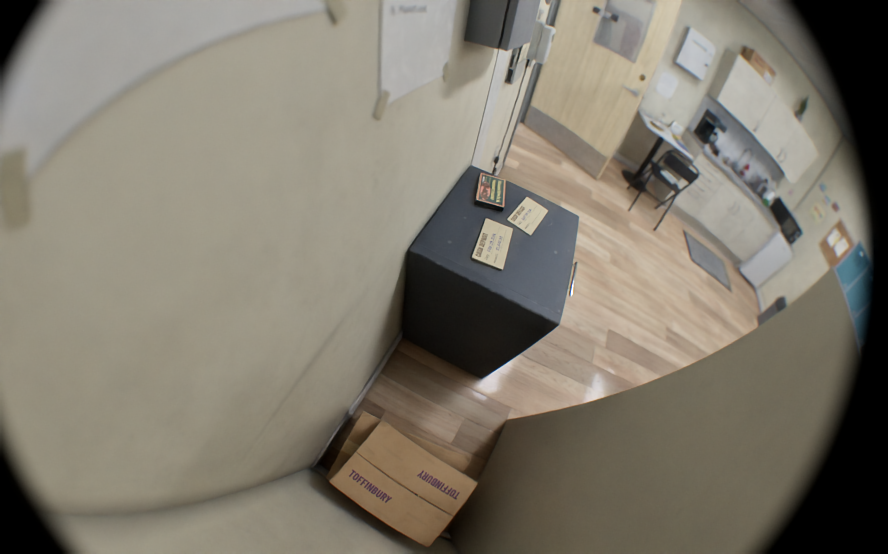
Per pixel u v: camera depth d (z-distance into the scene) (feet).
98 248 0.307
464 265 2.398
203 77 0.385
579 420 1.934
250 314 0.907
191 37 0.298
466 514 2.615
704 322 4.814
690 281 5.614
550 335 4.551
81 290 0.277
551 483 1.677
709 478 0.457
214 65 0.391
